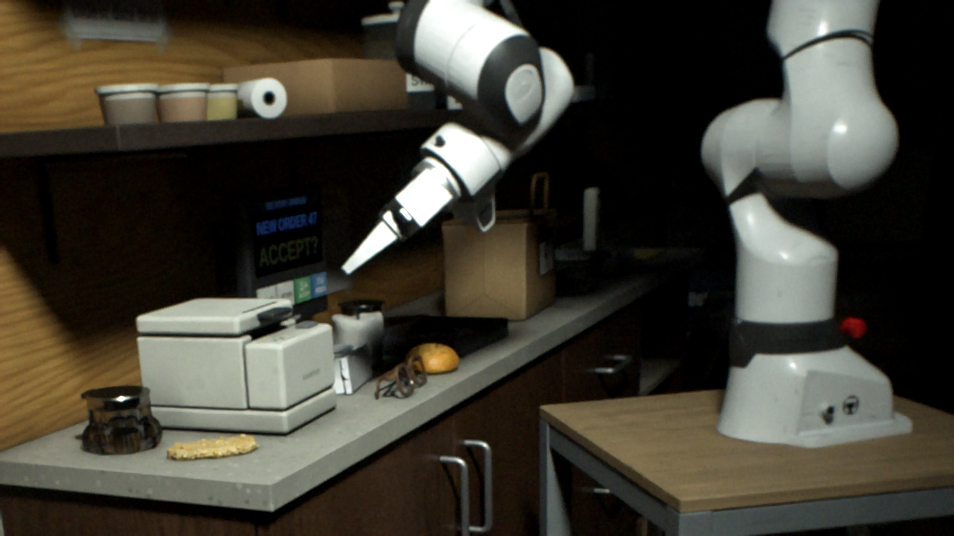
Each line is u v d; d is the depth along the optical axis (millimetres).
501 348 1859
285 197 1736
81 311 1522
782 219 1433
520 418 1919
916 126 3893
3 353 1407
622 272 2630
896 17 3815
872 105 1296
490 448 1706
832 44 1322
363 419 1467
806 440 1427
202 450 1332
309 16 1943
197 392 1433
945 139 3868
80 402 1538
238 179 1808
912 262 3653
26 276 1428
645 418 1606
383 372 1736
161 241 1655
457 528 1724
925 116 3874
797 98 1331
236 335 1393
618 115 2822
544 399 2017
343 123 1582
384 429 1451
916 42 3824
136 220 1602
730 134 1431
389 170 2255
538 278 2128
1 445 1420
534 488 2018
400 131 1833
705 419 1582
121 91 1282
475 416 1743
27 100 1401
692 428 1543
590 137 3410
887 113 1302
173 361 1434
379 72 1725
